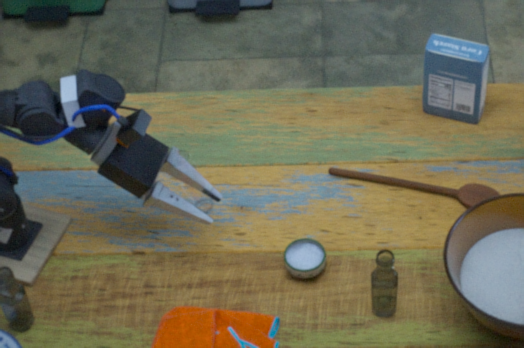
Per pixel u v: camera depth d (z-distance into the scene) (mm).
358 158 2007
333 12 3471
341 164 2000
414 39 3368
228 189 1974
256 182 1982
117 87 1746
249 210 1939
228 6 3417
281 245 1884
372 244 1874
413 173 1976
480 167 1977
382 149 2018
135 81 3309
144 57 3378
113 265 1873
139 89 3285
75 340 1774
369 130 2052
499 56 3298
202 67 3334
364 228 1898
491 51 3314
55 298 1832
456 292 1658
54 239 1899
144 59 3372
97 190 1989
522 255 1755
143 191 1776
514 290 1712
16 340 1761
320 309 1791
